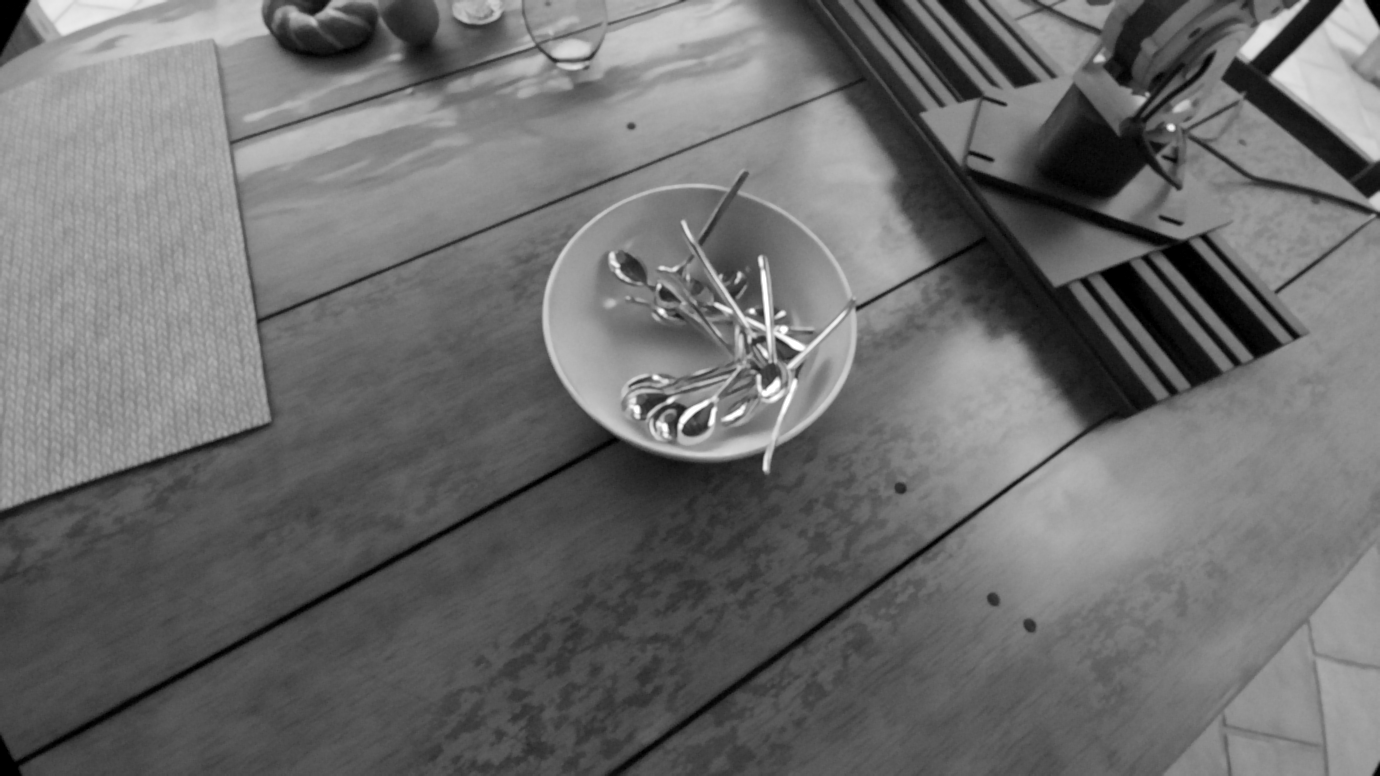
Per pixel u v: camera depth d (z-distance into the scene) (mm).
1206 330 511
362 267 517
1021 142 565
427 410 465
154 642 384
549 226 550
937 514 460
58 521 410
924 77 621
